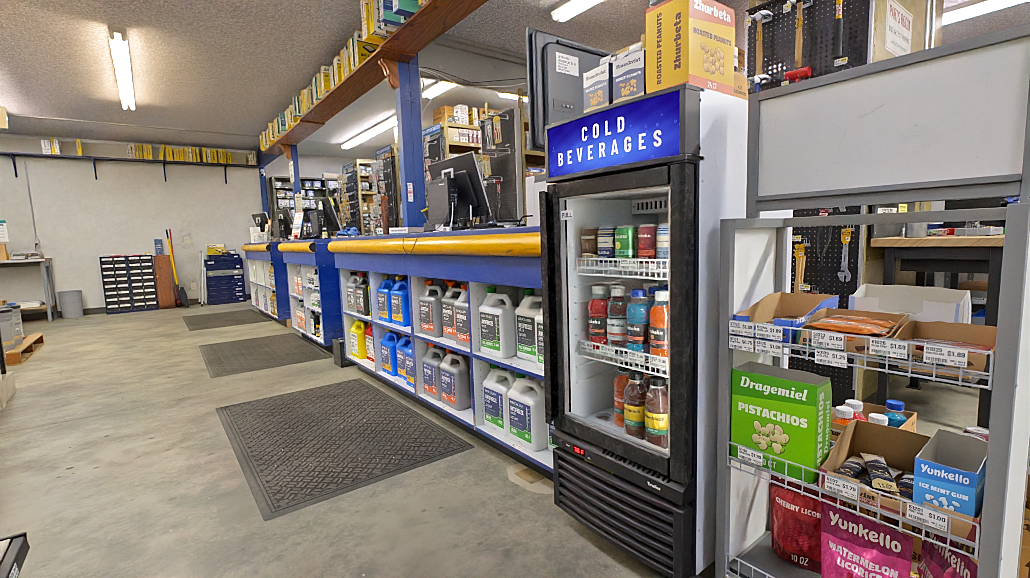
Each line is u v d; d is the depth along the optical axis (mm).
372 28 3322
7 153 6602
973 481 824
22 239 6891
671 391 1188
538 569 1401
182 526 1680
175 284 7896
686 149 1100
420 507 1747
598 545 1499
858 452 1131
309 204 8903
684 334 1149
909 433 1049
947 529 851
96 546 1582
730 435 1173
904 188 932
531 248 1623
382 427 2491
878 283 2579
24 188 6868
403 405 2811
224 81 5229
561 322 1507
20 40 4035
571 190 1401
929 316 975
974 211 973
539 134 1754
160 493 1911
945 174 896
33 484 2022
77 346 4937
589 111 1302
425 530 1608
